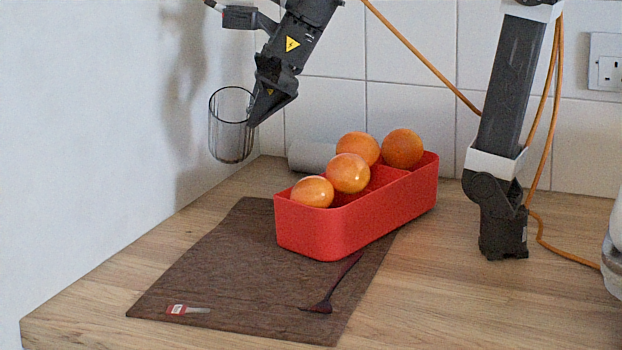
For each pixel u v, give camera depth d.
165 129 1.331
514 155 1.167
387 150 1.344
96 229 1.200
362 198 1.194
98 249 1.207
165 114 1.328
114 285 1.151
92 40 1.160
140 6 1.249
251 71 1.561
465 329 1.027
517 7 1.102
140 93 1.266
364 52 1.485
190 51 1.376
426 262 1.190
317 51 1.519
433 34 1.429
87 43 1.152
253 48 1.561
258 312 1.068
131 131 1.254
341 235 1.176
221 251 1.229
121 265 1.205
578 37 1.340
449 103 1.446
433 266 1.179
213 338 1.022
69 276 1.157
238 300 1.097
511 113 1.139
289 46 1.208
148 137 1.293
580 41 1.340
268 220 1.325
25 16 1.045
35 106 1.073
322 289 1.119
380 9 1.455
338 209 1.162
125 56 1.227
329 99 1.531
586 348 0.983
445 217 1.328
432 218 1.326
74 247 1.161
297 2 1.202
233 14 1.201
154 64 1.292
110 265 1.205
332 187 1.198
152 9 1.276
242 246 1.242
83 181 1.167
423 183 1.305
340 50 1.501
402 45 1.455
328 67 1.518
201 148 1.429
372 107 1.503
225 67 1.478
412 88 1.466
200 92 1.413
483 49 1.402
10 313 1.063
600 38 1.318
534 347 0.988
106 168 1.209
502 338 1.007
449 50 1.425
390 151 1.340
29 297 1.091
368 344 1.002
